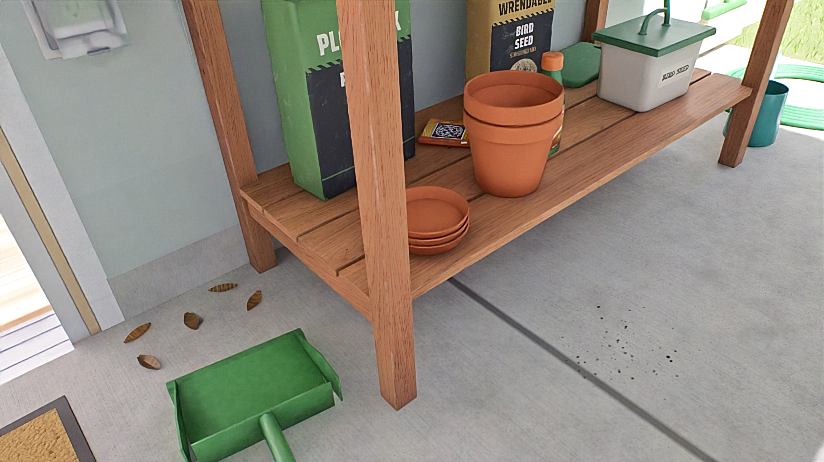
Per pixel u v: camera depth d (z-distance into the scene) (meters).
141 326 1.116
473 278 1.198
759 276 1.165
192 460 0.882
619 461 0.850
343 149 1.033
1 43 0.822
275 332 1.096
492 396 0.954
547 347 1.036
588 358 1.011
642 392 0.948
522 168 0.996
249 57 1.074
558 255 1.248
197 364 1.039
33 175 0.925
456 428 0.908
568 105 1.358
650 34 1.274
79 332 1.092
